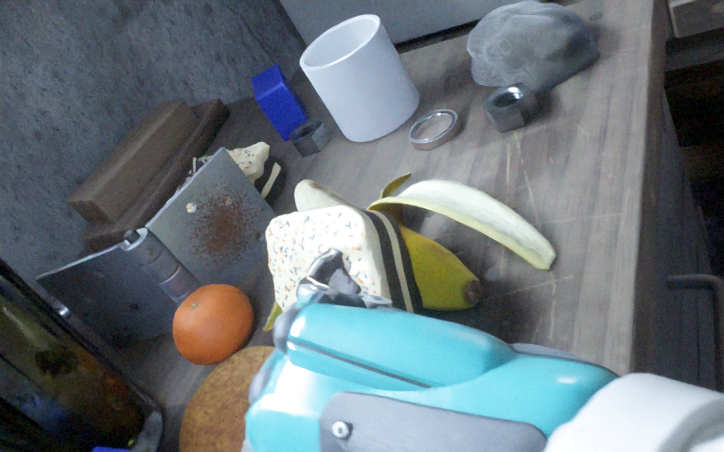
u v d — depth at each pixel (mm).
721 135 1278
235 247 461
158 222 419
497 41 464
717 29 650
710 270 662
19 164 601
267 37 918
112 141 687
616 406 89
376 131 513
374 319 119
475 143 453
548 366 105
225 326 394
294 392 121
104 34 694
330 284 311
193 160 528
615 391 93
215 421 364
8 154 593
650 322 317
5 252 581
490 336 113
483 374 106
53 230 620
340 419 113
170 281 422
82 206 592
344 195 484
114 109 693
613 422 87
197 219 438
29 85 618
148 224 416
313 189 425
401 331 115
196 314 397
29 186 606
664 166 499
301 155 554
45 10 641
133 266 425
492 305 343
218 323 393
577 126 414
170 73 764
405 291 320
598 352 294
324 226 318
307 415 117
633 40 451
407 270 327
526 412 99
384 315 120
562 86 452
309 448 117
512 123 439
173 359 440
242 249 466
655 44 442
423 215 423
